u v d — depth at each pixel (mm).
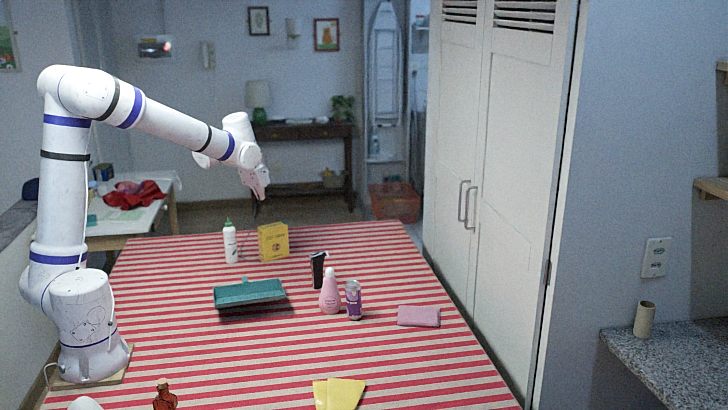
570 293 1566
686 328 1622
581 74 1351
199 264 2353
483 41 1888
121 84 1561
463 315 2280
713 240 1584
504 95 1764
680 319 1664
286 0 4589
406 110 4912
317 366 1694
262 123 4684
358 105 4974
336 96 4922
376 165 5181
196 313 1986
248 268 2315
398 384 1612
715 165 1499
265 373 1664
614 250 1540
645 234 1539
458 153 2239
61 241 1644
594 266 1548
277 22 4636
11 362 2447
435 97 2479
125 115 1572
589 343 1638
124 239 2784
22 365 2548
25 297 1692
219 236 2630
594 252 1532
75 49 3526
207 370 1679
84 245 1722
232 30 4601
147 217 2874
